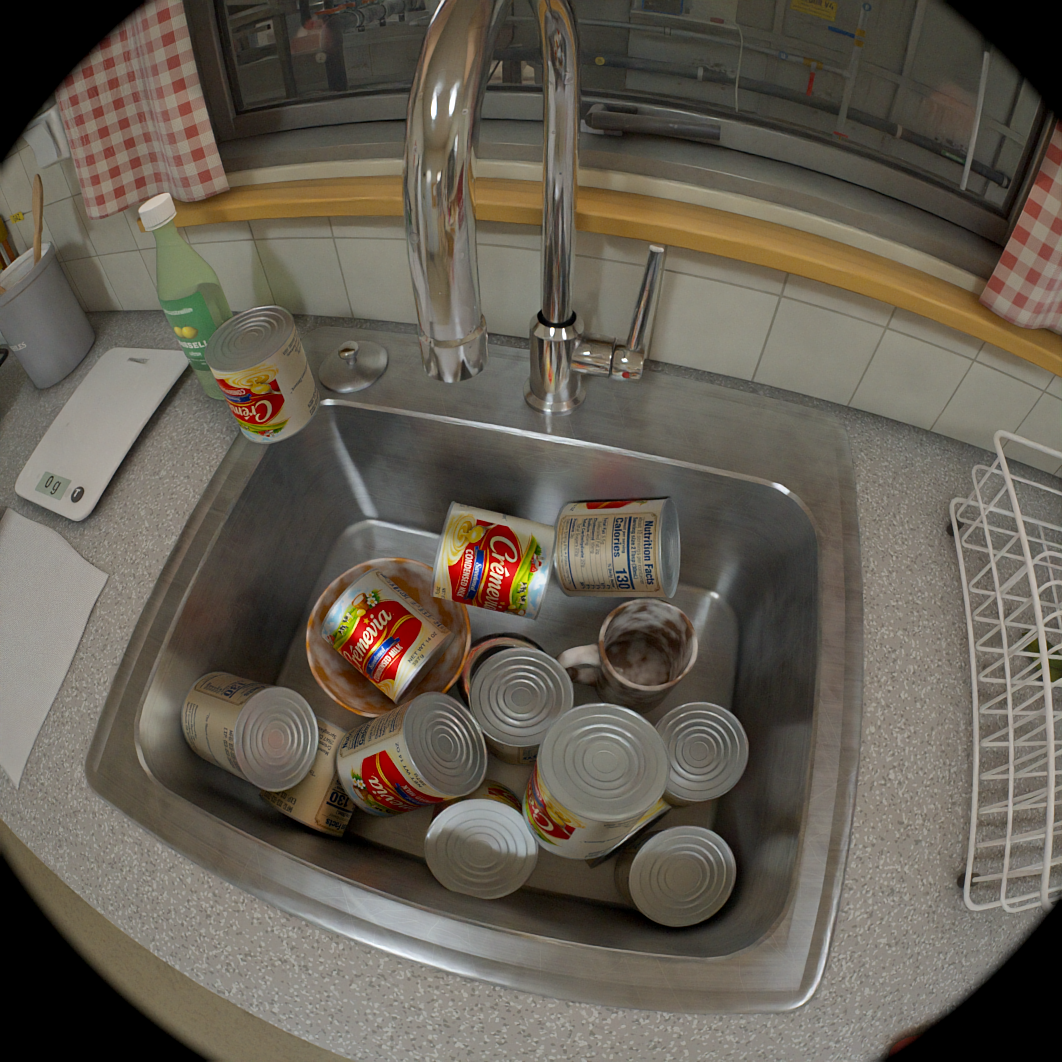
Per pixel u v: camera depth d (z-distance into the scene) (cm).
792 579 44.5
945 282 34.4
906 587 38.6
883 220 33.6
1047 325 30.7
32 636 34.3
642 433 46.2
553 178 31.2
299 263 49.9
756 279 41.3
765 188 35.1
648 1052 21.5
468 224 16.1
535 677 43.8
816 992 22.5
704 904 33.3
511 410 47.5
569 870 42.4
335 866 29.9
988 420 43.9
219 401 49.0
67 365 52.4
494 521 45.9
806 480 43.9
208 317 40.9
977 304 33.2
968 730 31.8
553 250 35.7
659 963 24.9
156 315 58.4
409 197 15.0
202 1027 70.2
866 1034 20.0
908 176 33.9
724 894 33.6
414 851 43.0
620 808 29.5
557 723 33.5
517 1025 22.8
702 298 44.4
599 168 37.4
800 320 43.2
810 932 25.1
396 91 39.5
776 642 44.3
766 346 46.5
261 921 25.3
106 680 33.3
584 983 24.3
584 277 45.6
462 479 52.7
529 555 44.7
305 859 28.5
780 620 44.8
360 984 23.7
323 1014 22.1
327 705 50.2
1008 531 39.1
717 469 44.4
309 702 50.3
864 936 24.5
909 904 25.2
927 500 43.3
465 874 34.7
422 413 47.4
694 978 24.2
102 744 30.2
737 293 43.0
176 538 40.5
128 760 29.9
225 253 49.8
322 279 51.2
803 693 36.2
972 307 32.8
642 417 47.2
